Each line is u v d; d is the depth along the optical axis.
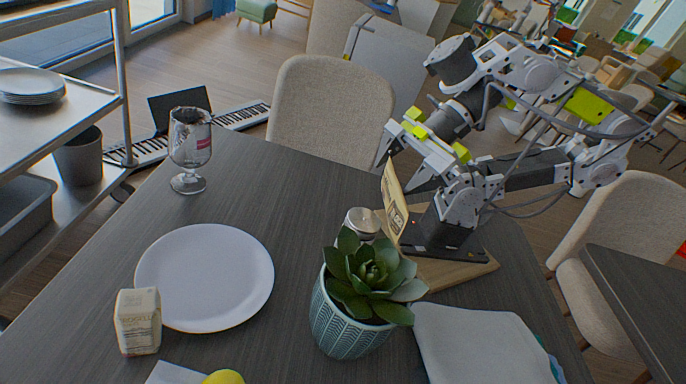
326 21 2.431
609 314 1.211
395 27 2.003
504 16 7.039
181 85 2.492
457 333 0.571
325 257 0.456
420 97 3.835
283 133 1.301
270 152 0.861
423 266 0.686
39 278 1.193
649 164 4.517
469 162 0.671
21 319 0.427
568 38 9.116
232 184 0.731
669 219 1.353
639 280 0.912
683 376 0.689
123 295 0.385
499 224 0.918
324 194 0.796
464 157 0.536
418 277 0.677
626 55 8.922
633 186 1.297
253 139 0.882
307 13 5.276
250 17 3.749
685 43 9.408
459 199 0.648
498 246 0.842
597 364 1.639
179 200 0.653
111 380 0.407
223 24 3.765
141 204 0.619
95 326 0.447
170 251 0.553
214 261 0.565
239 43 3.468
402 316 0.424
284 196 0.750
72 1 0.962
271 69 3.200
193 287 0.520
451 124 0.548
